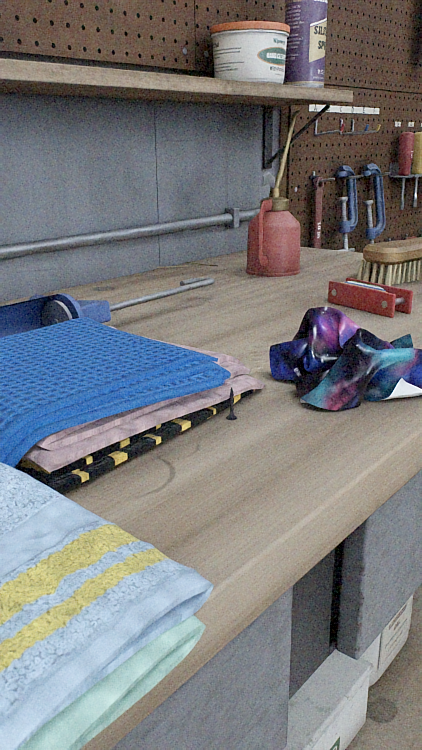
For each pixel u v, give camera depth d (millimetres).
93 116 943
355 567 492
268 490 403
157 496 397
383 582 524
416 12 1565
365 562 487
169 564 291
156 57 977
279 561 356
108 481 416
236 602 330
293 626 465
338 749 1014
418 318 780
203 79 867
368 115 1490
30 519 310
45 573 274
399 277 959
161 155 1060
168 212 1098
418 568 586
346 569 498
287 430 485
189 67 1033
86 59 885
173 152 1079
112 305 722
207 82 874
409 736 1065
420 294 898
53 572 275
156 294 773
